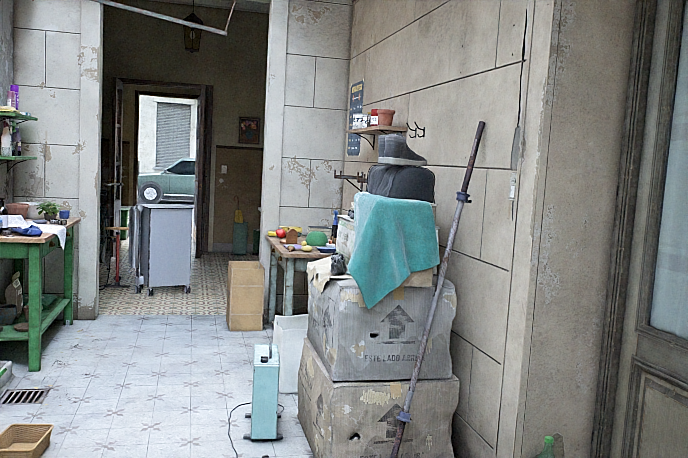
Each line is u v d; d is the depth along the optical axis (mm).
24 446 2938
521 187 2481
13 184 4933
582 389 2522
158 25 8600
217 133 8947
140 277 6235
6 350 4301
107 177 8671
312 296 3158
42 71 4888
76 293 5142
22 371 3921
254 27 8897
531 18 2434
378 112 4013
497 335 2698
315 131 5437
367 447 2786
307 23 5315
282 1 5229
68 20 4889
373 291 2659
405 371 2812
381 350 2772
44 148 4957
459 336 3083
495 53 2795
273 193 5396
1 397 3503
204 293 6403
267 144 5337
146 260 6185
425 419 2833
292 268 4472
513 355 2502
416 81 3781
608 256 2479
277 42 5258
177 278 6291
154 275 6157
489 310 2777
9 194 4840
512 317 2519
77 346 4473
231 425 3307
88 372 3968
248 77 8957
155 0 8537
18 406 3396
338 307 2729
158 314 5477
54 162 4983
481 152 2901
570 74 2350
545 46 2341
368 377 2777
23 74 4859
